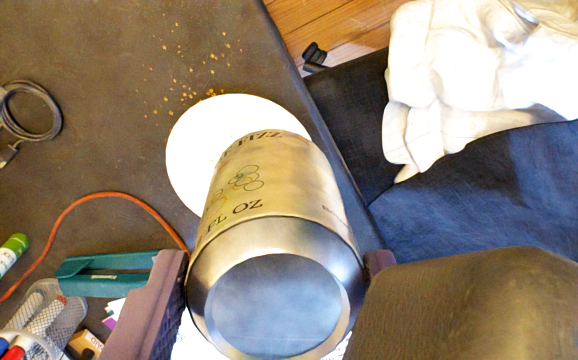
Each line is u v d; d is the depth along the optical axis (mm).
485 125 763
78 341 692
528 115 712
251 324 175
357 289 173
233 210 176
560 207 659
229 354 176
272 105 509
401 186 869
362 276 177
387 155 852
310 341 179
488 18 692
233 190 193
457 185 821
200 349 699
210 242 169
